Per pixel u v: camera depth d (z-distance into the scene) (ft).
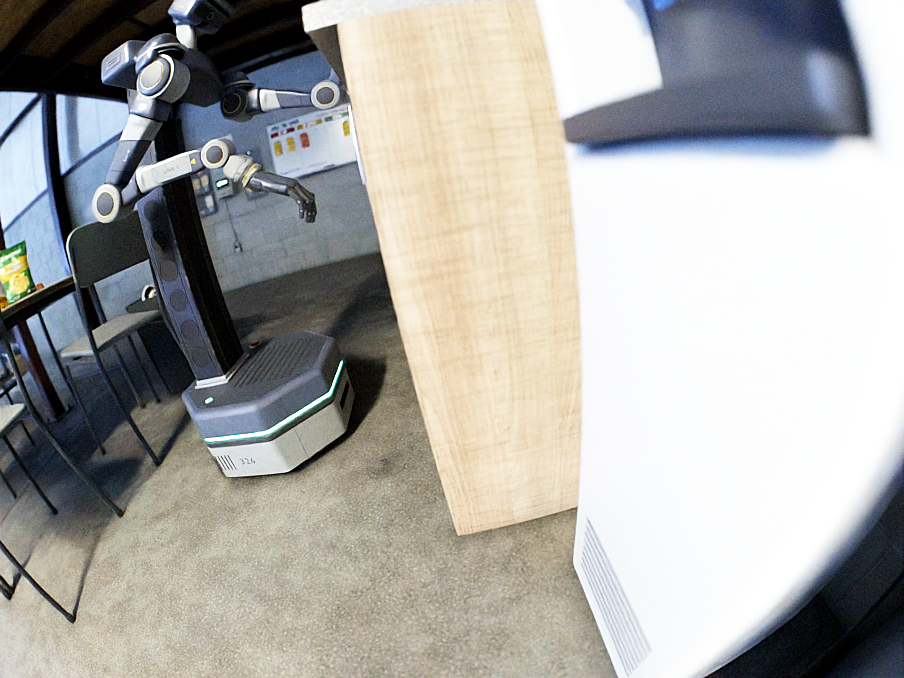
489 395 1.802
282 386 2.819
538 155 1.393
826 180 0.250
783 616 0.651
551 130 1.356
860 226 0.217
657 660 0.752
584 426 1.325
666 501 0.762
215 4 4.743
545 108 1.317
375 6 1.072
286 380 2.898
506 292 1.608
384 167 1.350
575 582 1.729
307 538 2.305
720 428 0.547
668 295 0.663
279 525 2.431
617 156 0.726
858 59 0.228
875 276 0.210
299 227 12.246
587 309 1.105
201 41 7.156
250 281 12.720
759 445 0.443
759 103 0.278
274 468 2.831
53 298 2.936
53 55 3.263
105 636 1.178
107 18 3.487
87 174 9.620
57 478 2.899
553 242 1.544
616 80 0.851
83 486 2.804
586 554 1.497
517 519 2.211
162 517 2.473
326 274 11.108
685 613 0.639
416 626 1.631
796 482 0.354
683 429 0.674
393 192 1.393
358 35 1.118
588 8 0.753
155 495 2.752
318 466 3.058
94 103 8.760
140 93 1.560
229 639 1.478
